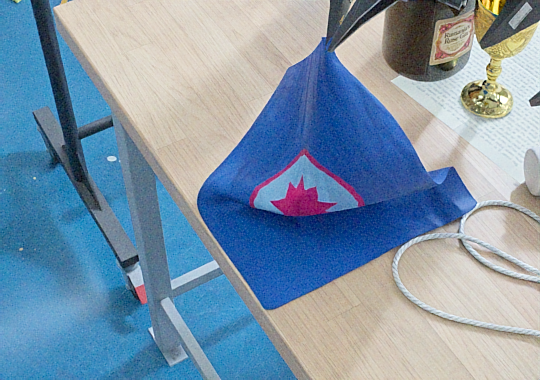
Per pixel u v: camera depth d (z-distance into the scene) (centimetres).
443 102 104.5
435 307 85.8
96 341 177.7
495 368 81.2
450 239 91.2
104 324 180.3
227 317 181.3
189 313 182.0
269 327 86.1
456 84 106.6
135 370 173.3
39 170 208.2
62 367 173.7
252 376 172.3
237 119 102.9
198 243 193.8
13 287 186.3
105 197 202.6
